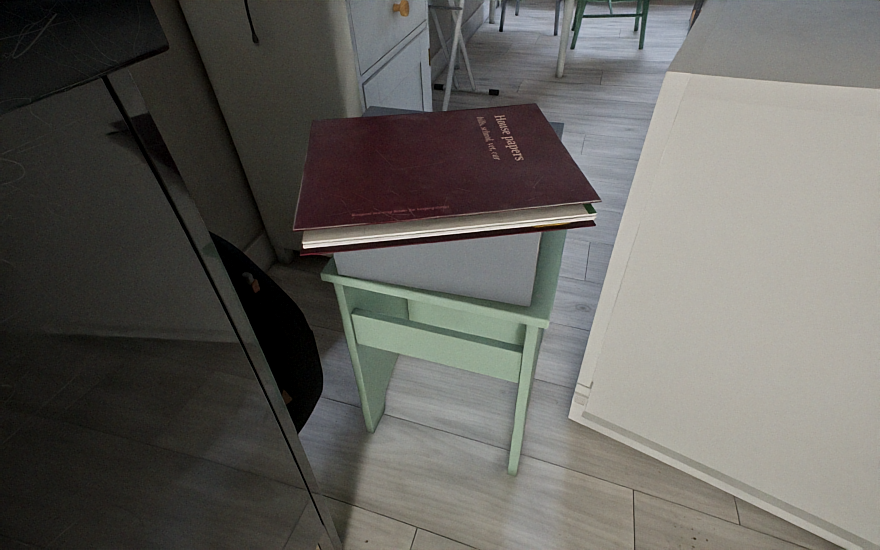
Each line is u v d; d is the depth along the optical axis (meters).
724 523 0.908
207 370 0.431
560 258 0.749
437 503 0.935
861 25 0.633
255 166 1.255
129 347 0.352
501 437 1.031
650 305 0.792
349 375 1.162
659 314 0.794
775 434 0.829
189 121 1.114
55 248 0.293
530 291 0.649
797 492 0.884
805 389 0.750
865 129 0.531
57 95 0.281
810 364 0.721
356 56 0.984
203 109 1.146
